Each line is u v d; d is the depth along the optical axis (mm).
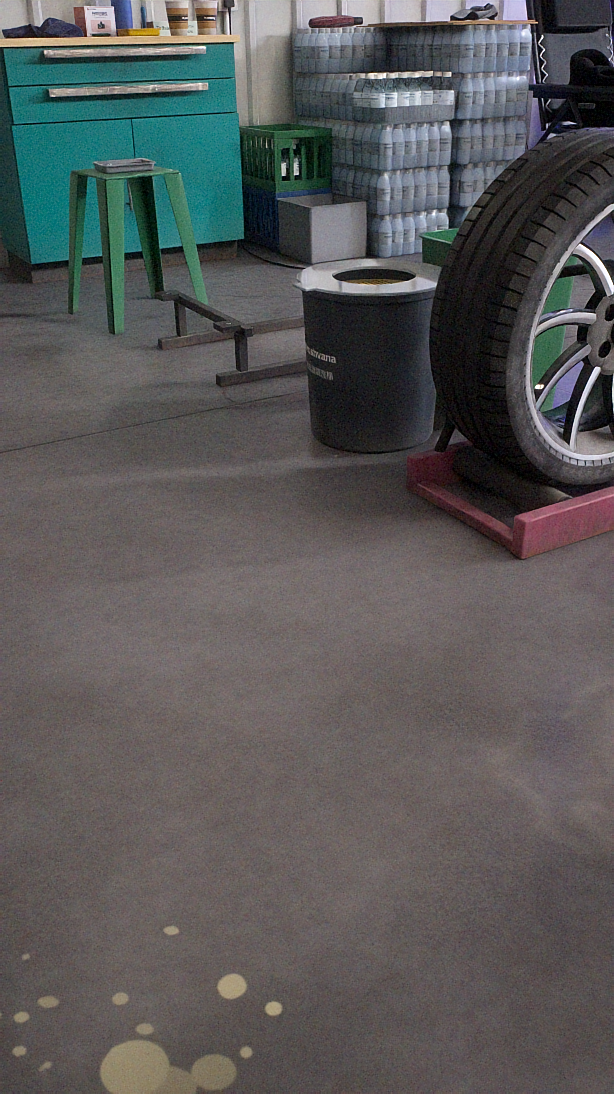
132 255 3800
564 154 1555
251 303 3323
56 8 3649
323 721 1293
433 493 1872
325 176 4073
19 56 3275
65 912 1017
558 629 1482
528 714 1299
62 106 3404
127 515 1861
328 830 1115
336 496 1922
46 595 1598
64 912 1017
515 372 1571
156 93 3547
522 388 1600
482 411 1638
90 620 1527
